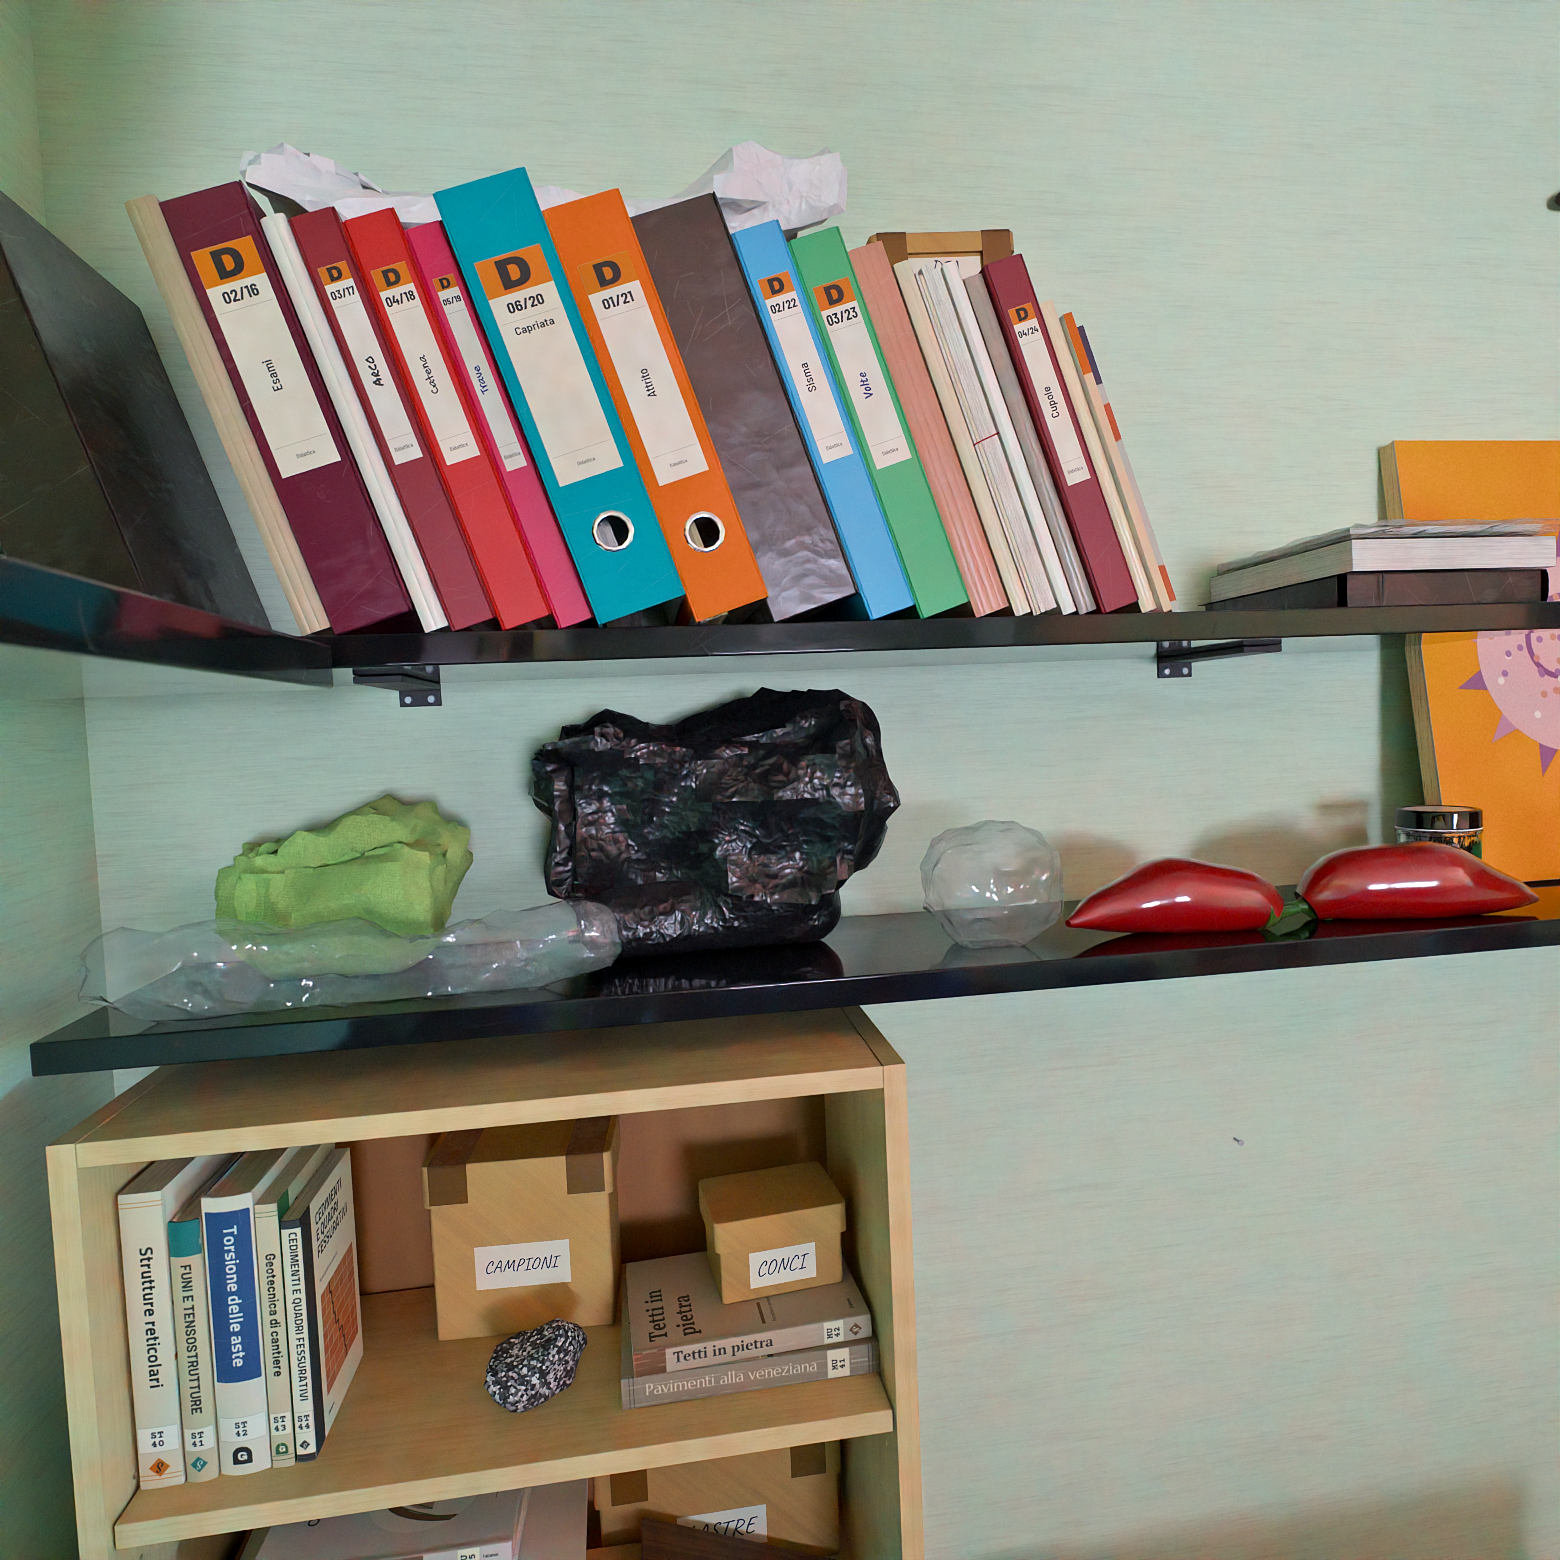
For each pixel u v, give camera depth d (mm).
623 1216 1010
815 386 777
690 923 884
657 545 741
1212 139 1075
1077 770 1083
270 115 934
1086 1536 1125
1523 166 1133
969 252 850
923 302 793
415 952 855
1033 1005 1088
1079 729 1082
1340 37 1092
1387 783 1141
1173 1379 1133
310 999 799
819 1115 1036
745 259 765
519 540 750
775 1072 755
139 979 950
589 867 859
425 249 731
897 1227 765
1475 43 1117
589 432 729
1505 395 1142
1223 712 1106
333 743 967
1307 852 1130
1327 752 1128
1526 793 1071
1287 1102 1140
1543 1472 1214
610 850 876
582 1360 855
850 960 852
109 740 937
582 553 733
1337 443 1113
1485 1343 1194
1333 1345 1162
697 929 885
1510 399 1143
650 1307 852
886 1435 814
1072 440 810
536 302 720
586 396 728
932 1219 1081
